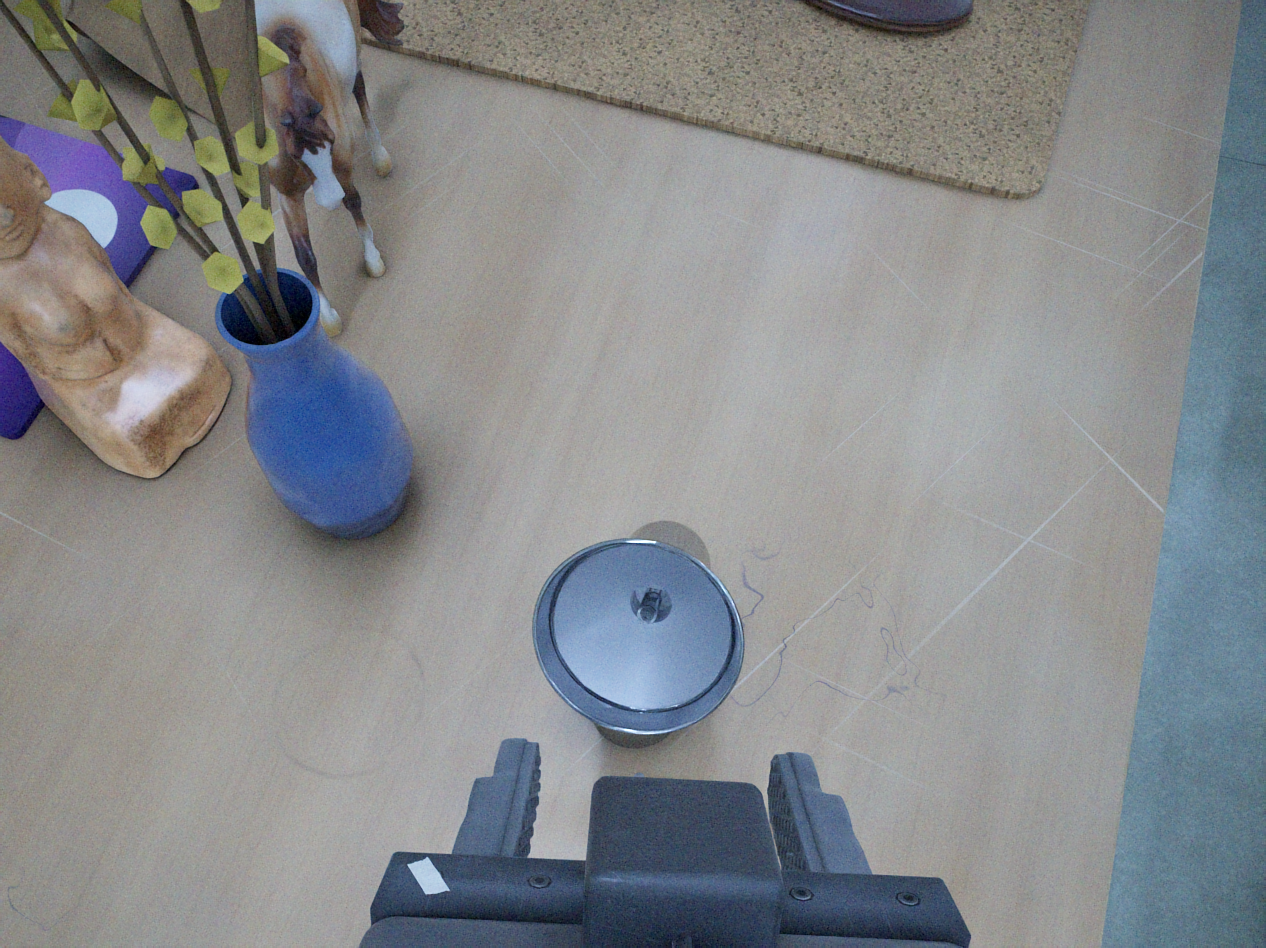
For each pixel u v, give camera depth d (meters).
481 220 0.565
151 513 0.502
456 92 0.599
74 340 0.449
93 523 0.500
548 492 0.504
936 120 0.582
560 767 0.454
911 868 0.437
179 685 0.469
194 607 0.483
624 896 0.152
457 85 0.601
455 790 0.451
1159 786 1.182
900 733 0.458
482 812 0.234
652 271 0.551
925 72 0.596
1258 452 1.339
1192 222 0.559
